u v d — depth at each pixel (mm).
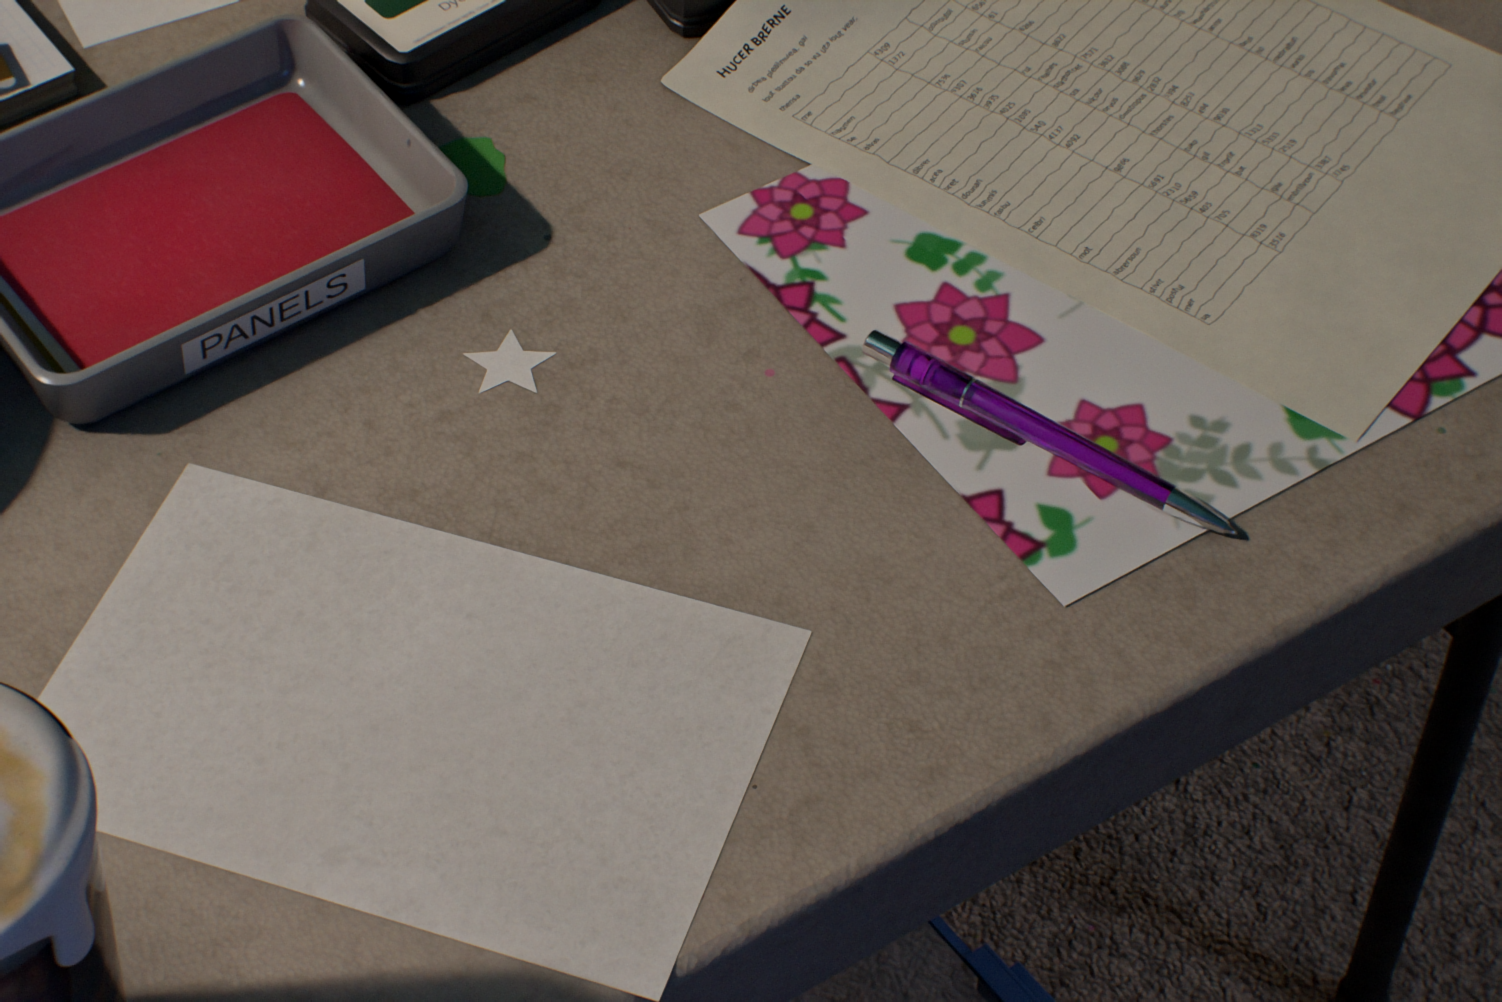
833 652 853
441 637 856
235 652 852
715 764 824
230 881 797
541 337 943
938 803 815
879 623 860
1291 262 966
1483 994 1624
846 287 958
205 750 828
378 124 987
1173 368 932
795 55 1039
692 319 949
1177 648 854
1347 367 932
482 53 1031
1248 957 1641
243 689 843
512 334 944
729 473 902
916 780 821
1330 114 1017
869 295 956
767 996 814
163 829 809
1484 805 1714
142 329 939
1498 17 1057
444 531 885
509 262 968
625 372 932
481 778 821
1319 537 884
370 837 807
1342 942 1648
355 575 873
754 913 790
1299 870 1682
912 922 837
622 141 1010
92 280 955
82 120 981
